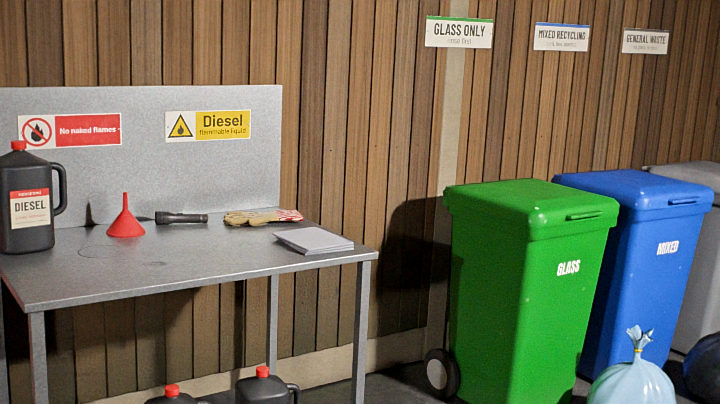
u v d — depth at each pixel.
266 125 2.682
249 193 2.702
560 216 2.717
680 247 3.239
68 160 2.334
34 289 1.847
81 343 2.606
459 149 3.372
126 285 1.906
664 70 4.059
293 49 2.821
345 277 3.170
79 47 2.402
